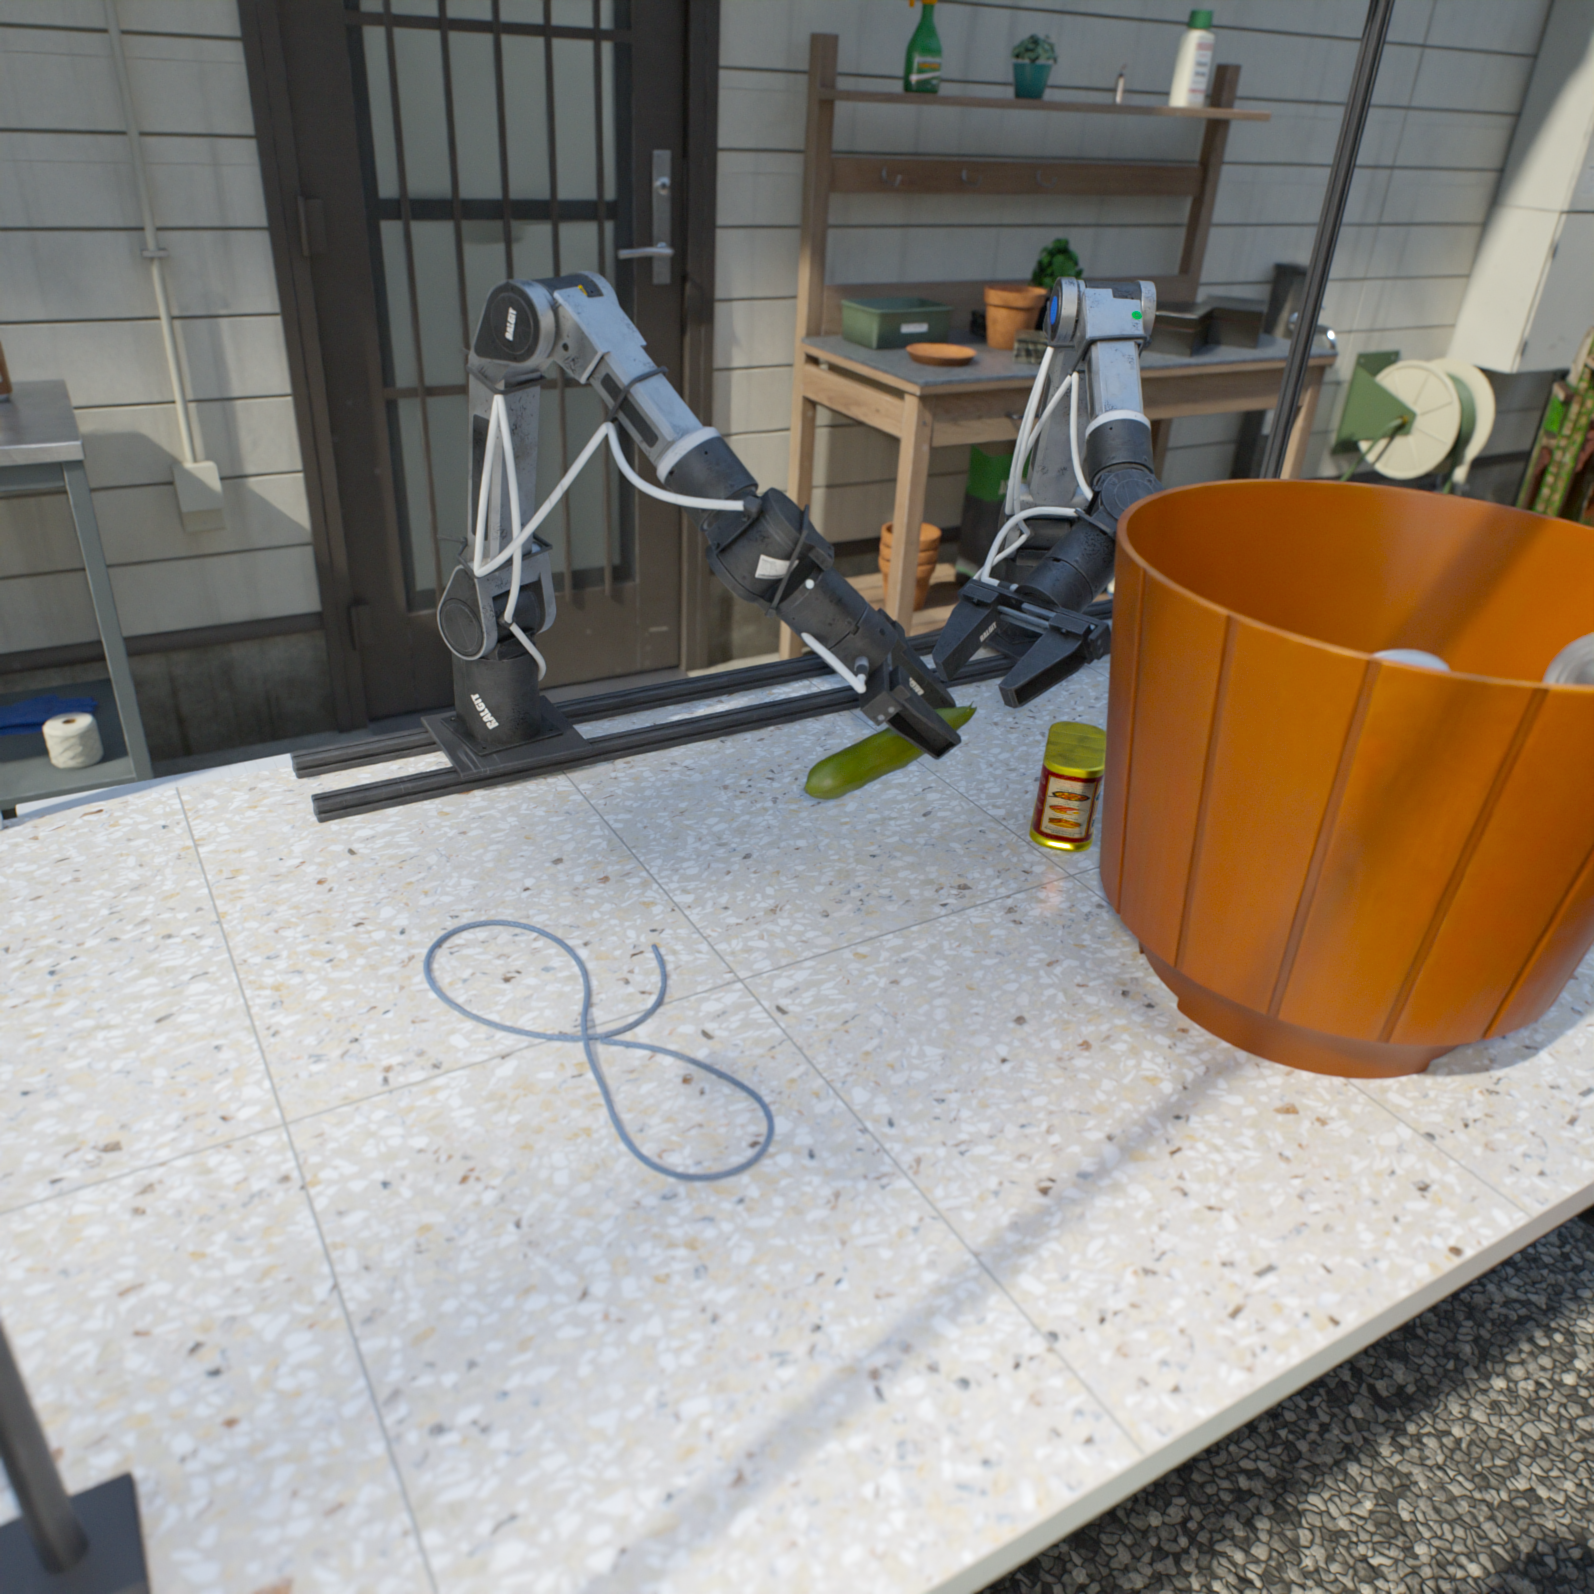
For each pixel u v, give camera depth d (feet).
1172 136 10.619
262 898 3.344
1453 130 12.166
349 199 7.884
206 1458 2.011
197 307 7.711
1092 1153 2.686
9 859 3.444
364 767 3.985
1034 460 4.618
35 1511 1.737
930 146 9.590
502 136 8.121
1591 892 2.510
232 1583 1.850
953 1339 2.270
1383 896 2.495
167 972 3.058
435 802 3.819
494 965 3.145
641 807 3.854
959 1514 1.992
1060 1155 2.677
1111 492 3.637
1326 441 13.283
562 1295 2.311
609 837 3.694
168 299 7.575
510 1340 2.224
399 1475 2.003
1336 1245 2.501
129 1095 2.695
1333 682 2.315
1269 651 2.373
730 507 3.071
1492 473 15.011
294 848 3.561
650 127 8.570
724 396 9.687
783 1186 2.564
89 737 7.232
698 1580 1.886
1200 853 2.704
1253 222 11.467
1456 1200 2.621
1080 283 4.024
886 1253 2.430
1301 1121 2.802
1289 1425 4.843
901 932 3.352
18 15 6.705
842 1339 2.259
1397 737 2.306
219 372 7.928
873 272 9.831
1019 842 3.783
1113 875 3.069
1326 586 3.403
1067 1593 4.260
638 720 4.368
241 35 7.199
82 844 3.526
